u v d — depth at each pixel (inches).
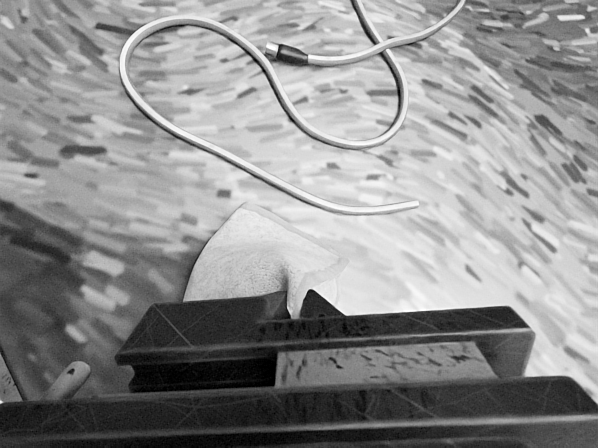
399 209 9.28
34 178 8.53
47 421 2.00
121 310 7.82
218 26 10.43
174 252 8.39
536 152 10.79
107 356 7.50
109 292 7.91
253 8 11.19
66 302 7.73
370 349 2.39
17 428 1.98
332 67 10.83
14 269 7.81
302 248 7.88
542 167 10.63
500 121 11.00
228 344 2.46
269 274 5.16
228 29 10.42
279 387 2.16
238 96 10.05
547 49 12.34
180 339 2.57
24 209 8.26
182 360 2.51
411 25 11.86
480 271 9.26
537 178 10.48
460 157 10.36
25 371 7.22
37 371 7.24
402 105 10.39
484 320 2.42
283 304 4.11
